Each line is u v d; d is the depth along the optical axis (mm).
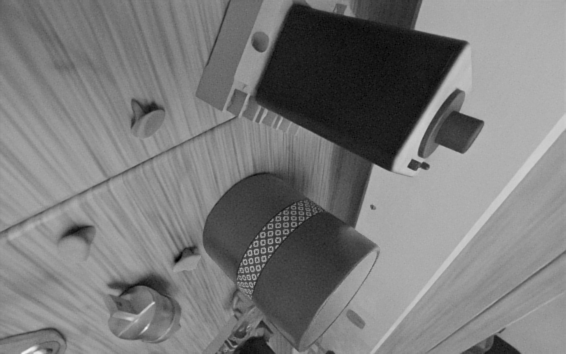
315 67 106
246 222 170
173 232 171
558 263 192
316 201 305
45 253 121
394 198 217
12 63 84
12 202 103
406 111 87
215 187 177
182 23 113
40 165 103
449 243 202
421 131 89
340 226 167
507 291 234
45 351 141
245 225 169
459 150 95
